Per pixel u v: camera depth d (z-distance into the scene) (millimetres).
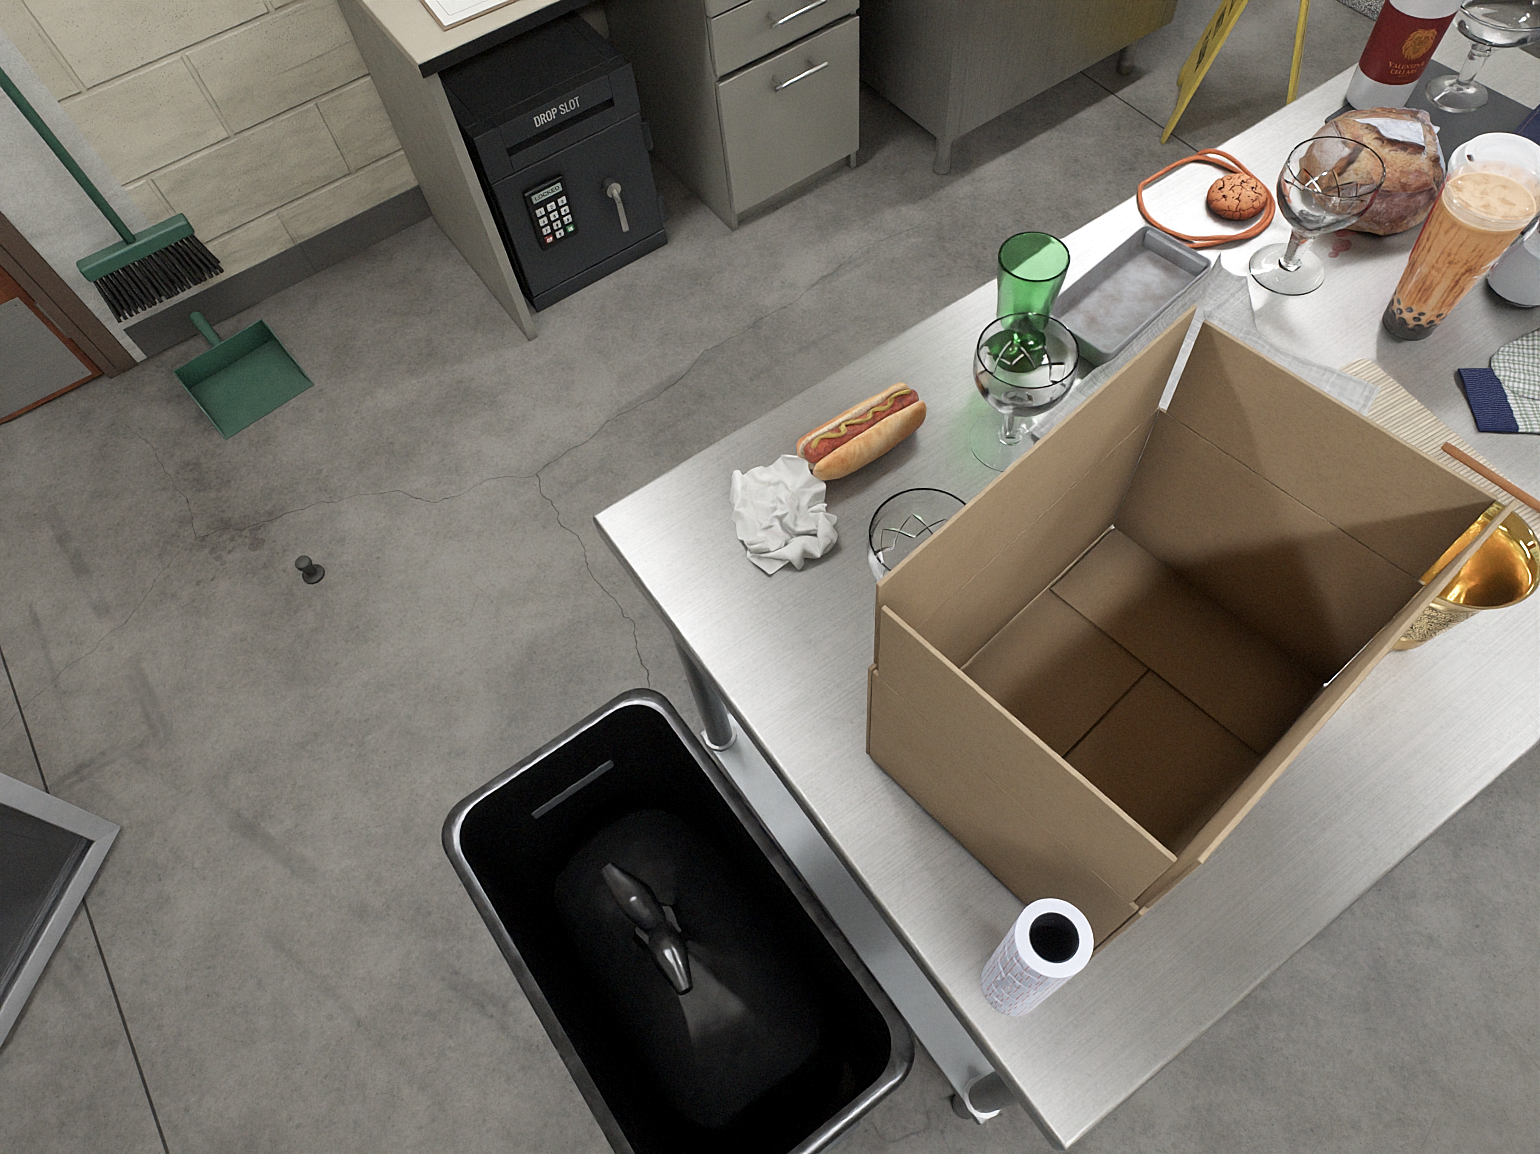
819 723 990
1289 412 789
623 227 2419
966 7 2208
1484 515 907
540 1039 1707
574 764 1242
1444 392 1127
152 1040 1748
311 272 2633
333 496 2289
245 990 1778
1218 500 914
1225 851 904
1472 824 1772
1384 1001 1647
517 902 1258
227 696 2062
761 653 1030
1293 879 888
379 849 1885
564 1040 1032
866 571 1068
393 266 2637
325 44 2265
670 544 1100
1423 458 723
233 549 2238
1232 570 961
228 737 2017
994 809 784
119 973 1807
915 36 2363
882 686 798
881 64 2532
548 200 2281
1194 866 595
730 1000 1109
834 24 2314
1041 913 688
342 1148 1646
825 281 2504
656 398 2361
